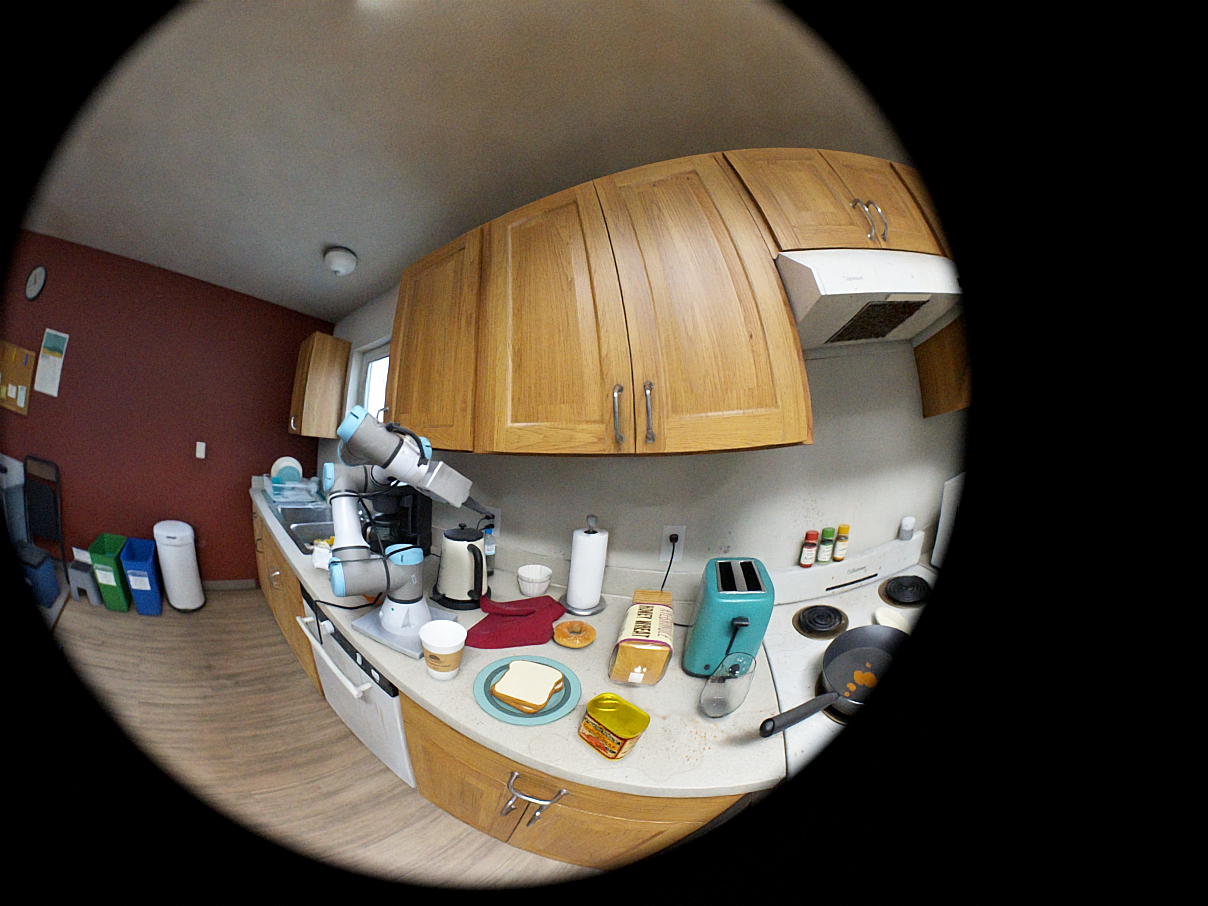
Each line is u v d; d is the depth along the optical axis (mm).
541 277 661
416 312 966
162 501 1004
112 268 626
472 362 753
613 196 557
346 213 1093
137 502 818
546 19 265
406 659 396
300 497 1532
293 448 1994
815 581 239
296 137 611
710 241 402
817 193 190
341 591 423
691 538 578
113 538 532
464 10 251
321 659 616
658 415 447
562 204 654
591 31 274
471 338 770
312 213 1049
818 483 349
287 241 1214
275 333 1923
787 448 443
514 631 516
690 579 529
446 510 1153
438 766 241
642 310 493
